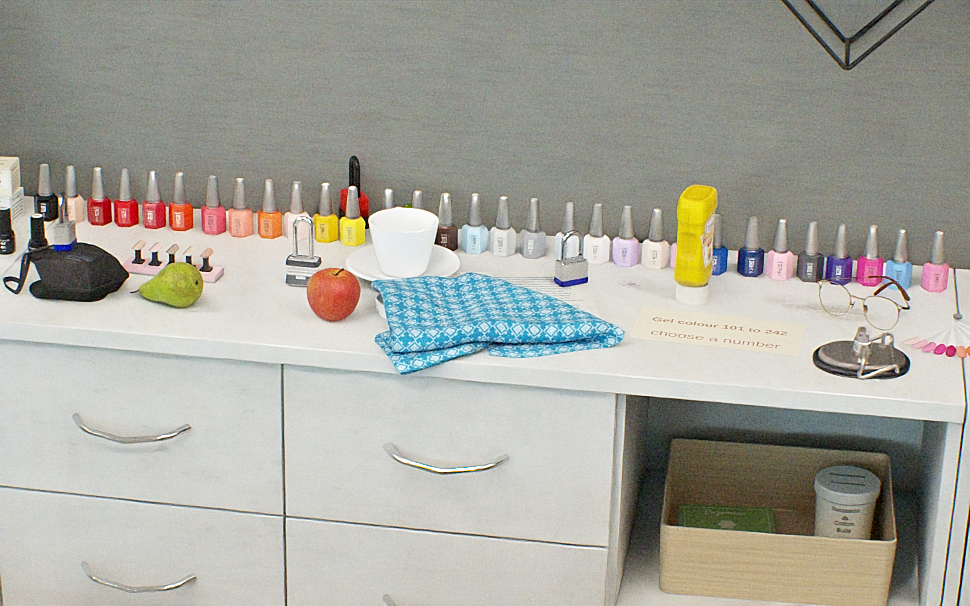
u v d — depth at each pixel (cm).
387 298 278.8
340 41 305.8
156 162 317.4
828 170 300.9
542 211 310.2
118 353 279.0
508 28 301.1
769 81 297.6
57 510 289.4
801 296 291.2
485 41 302.3
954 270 303.1
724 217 306.0
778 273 295.6
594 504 275.6
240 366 276.8
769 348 275.1
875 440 312.4
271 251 302.6
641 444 308.0
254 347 274.1
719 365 270.3
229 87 311.1
